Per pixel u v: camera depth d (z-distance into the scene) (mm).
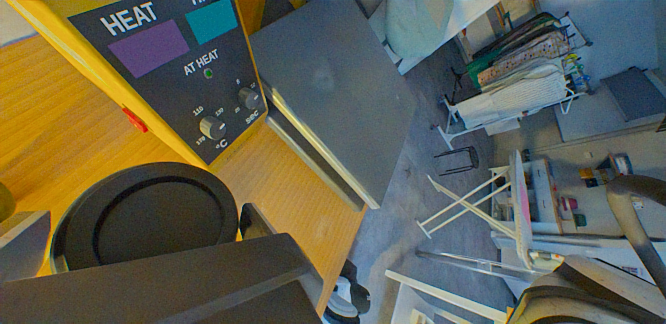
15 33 210
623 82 2998
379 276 1504
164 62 136
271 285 58
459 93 3701
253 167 345
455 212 2561
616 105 2881
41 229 67
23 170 197
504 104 2083
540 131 3895
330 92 331
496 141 4597
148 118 156
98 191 78
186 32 141
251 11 293
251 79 222
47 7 85
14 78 204
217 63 175
